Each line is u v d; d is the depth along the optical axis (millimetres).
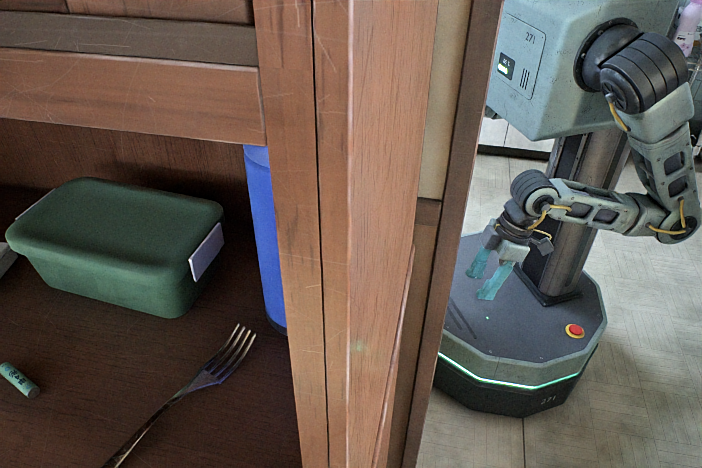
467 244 1557
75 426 397
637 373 1507
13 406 409
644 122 778
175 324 479
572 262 1292
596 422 1384
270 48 98
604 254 1921
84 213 497
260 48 99
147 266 438
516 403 1315
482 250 997
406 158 286
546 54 877
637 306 1717
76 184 534
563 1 837
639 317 1679
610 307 1713
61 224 483
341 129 106
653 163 845
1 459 374
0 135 596
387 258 250
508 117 1023
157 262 444
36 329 472
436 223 557
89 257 446
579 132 971
